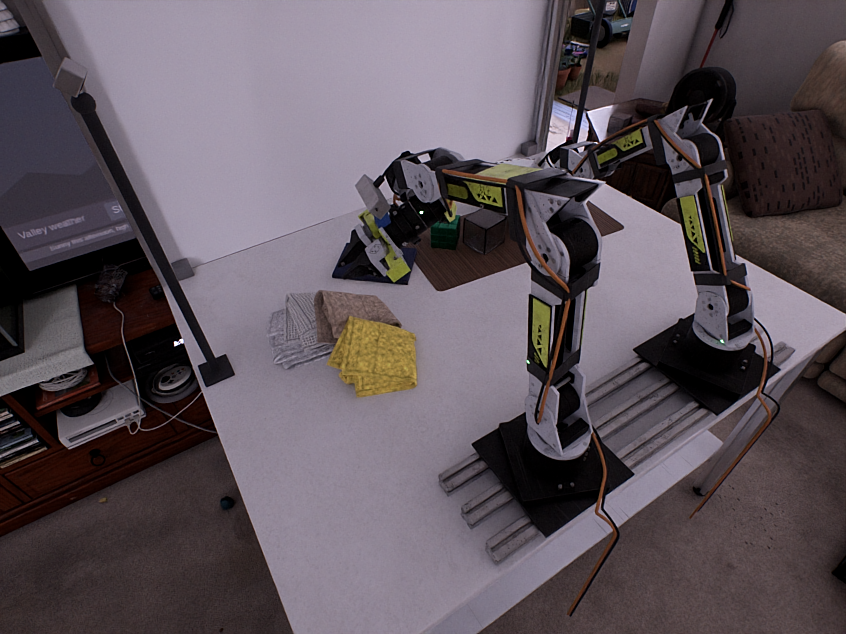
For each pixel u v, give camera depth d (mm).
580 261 560
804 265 1754
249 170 1214
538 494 760
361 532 781
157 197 1138
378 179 757
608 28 4692
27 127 1341
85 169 1440
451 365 1017
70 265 1513
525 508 761
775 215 1975
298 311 1074
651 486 1405
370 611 701
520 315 1113
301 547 768
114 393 1597
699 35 2688
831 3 2169
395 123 1350
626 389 957
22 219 1415
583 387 708
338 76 1193
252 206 1273
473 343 1058
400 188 781
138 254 1593
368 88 1251
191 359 1057
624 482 823
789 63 2386
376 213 728
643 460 838
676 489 1637
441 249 1296
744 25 2487
